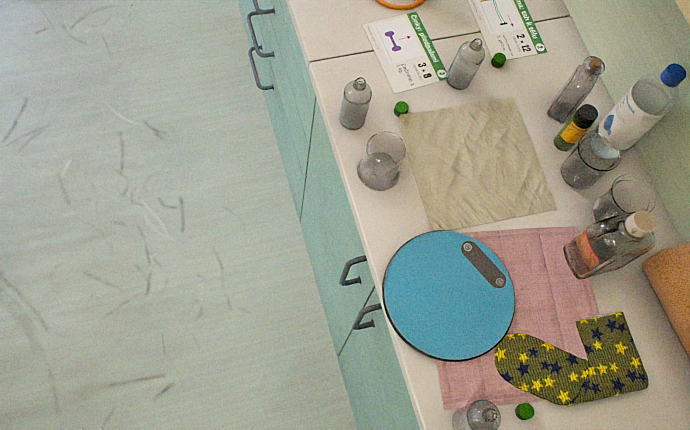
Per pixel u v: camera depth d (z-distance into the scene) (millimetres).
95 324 1774
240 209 1944
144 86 2068
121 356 1749
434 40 1189
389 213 1044
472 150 1103
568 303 1015
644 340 1007
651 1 1031
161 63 2107
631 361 987
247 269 1876
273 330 1817
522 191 1083
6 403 1676
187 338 1785
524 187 1086
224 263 1876
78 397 1699
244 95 2093
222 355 1777
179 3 2203
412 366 955
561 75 1183
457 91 1146
